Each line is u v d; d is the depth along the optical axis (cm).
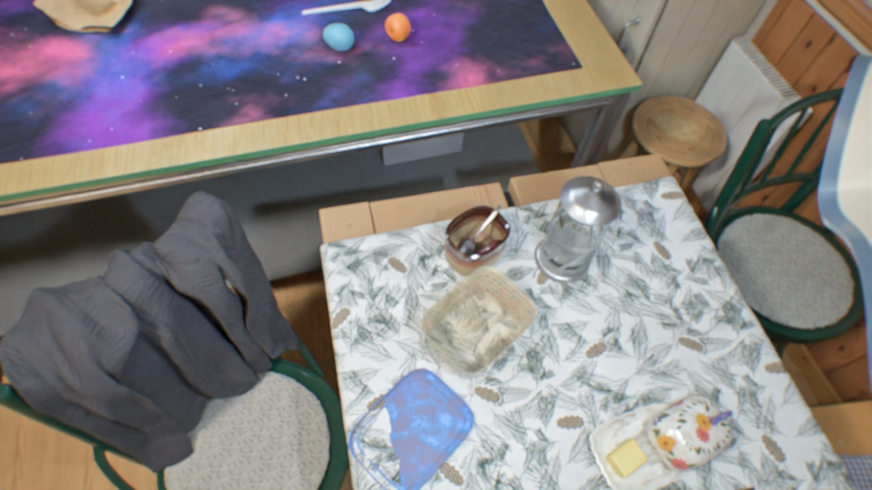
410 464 87.7
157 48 125.1
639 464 86.0
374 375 95.2
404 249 109.4
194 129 112.2
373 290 104.3
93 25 125.4
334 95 118.7
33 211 173.2
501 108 118.3
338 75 122.1
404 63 124.9
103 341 84.9
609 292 105.7
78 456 156.9
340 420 119.7
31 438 159.1
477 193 117.8
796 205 153.2
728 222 151.6
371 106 117.4
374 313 101.8
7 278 160.3
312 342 177.6
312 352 175.8
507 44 129.6
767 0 162.7
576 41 131.2
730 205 139.0
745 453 90.4
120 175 105.7
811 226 151.7
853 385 159.8
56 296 87.7
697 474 88.4
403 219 113.6
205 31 128.8
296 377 124.6
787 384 96.4
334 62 124.4
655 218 115.4
